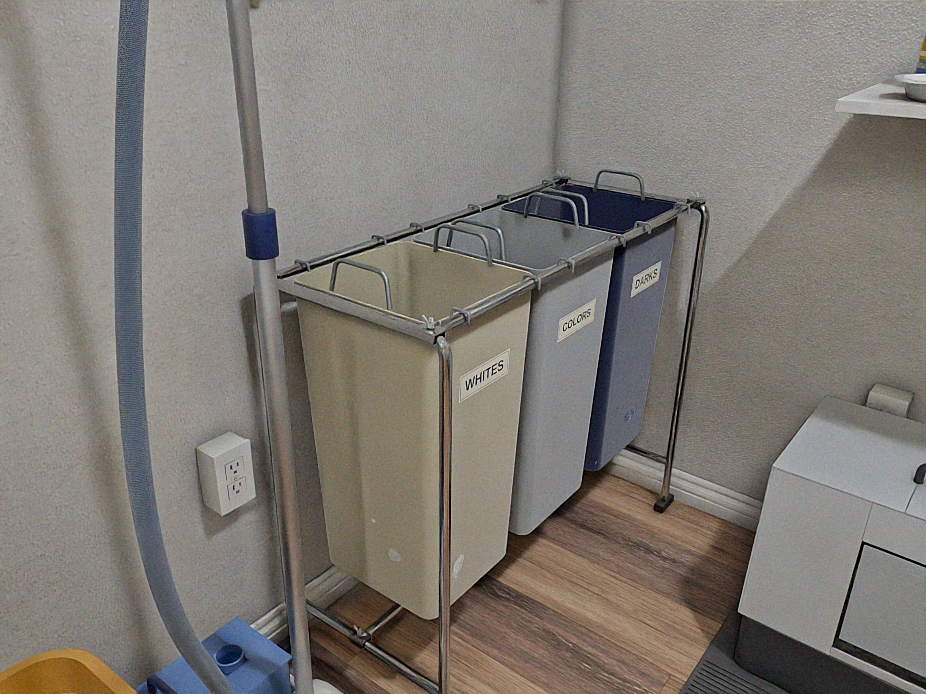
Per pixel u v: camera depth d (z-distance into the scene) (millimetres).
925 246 1486
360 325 1156
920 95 1156
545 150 1872
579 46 1779
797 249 1629
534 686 1472
